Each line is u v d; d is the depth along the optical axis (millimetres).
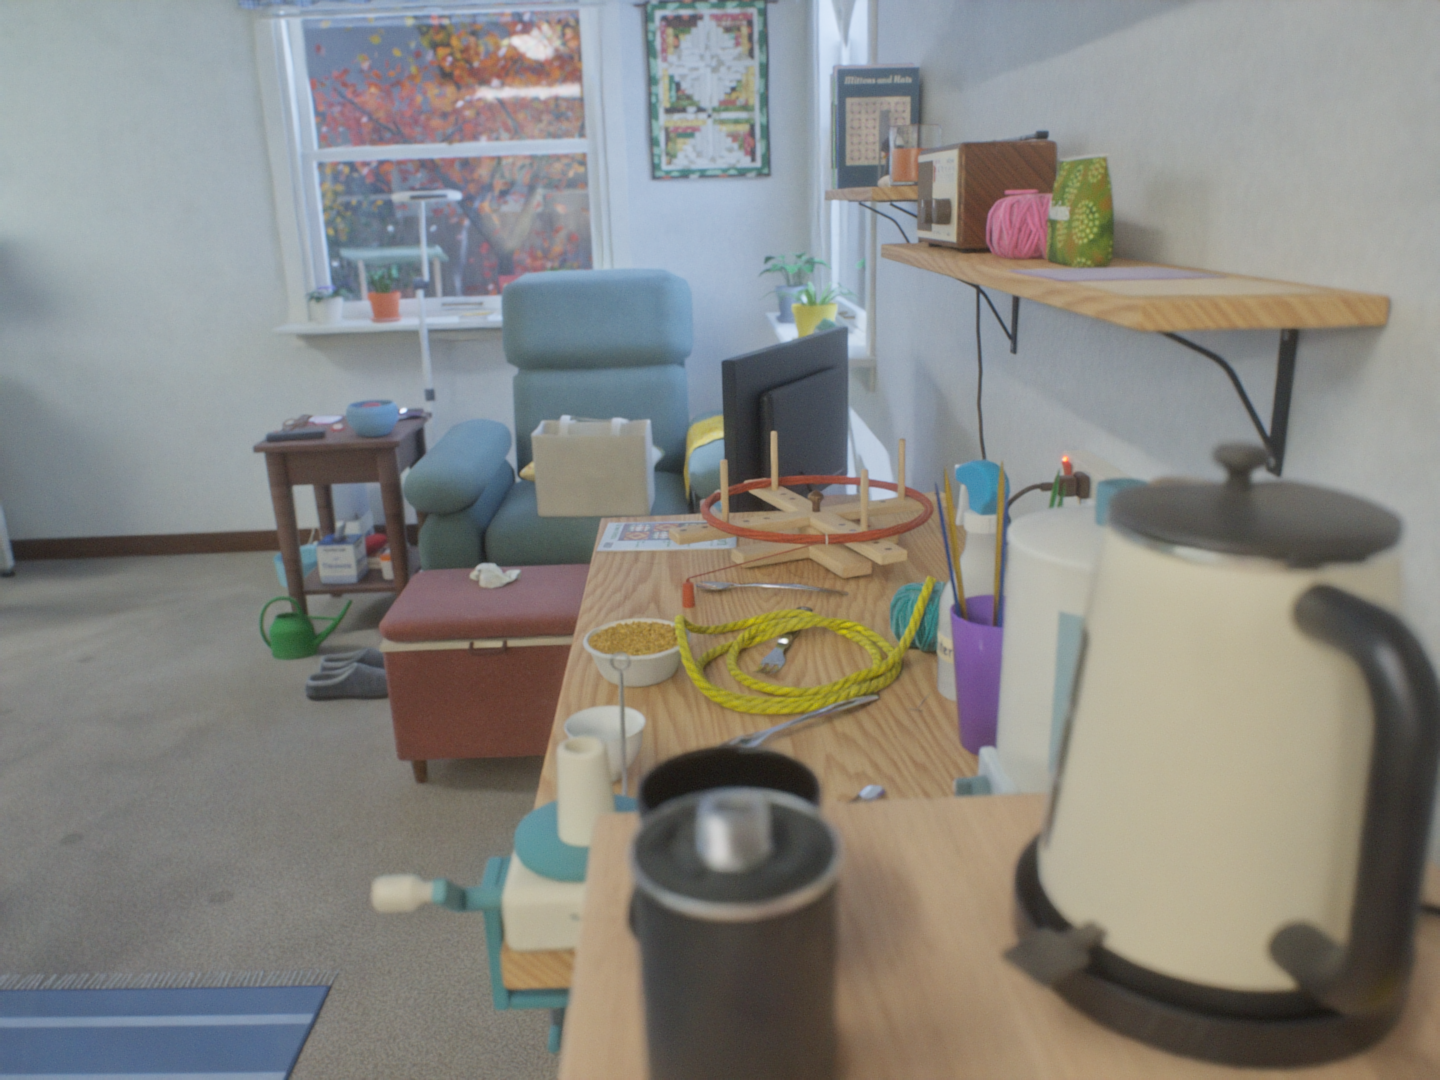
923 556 1539
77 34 3694
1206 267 979
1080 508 840
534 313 3303
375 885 697
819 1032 408
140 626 3499
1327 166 786
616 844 637
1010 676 806
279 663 3181
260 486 4176
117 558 4209
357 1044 1711
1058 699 763
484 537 2890
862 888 589
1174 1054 464
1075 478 1208
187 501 4182
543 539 2790
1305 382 829
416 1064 1668
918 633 1201
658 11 3729
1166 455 1080
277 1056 1682
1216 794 446
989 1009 497
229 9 3692
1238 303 716
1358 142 748
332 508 3640
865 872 603
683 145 3860
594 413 3359
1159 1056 466
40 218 3862
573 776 751
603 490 2803
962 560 1075
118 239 3895
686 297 3358
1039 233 1137
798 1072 405
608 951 545
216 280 3950
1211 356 845
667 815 430
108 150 3807
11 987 1850
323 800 2432
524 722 2430
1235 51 908
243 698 2957
